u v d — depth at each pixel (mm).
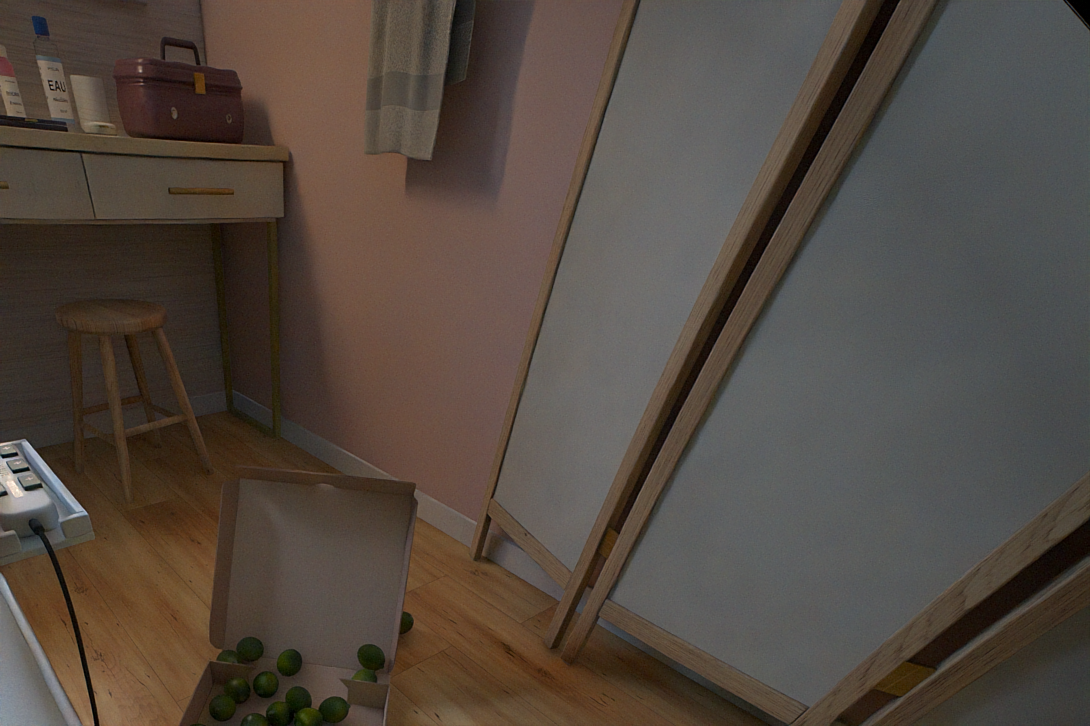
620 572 954
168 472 1755
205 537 1462
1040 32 492
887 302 606
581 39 876
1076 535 686
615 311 864
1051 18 485
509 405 1148
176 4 1484
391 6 1009
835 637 746
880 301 609
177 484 1693
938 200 562
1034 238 531
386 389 1484
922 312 591
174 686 1053
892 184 579
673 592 893
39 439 1857
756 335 692
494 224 1076
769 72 640
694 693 1073
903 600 681
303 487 1016
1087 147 496
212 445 1927
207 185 1378
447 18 949
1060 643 622
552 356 1012
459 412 1317
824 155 600
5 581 275
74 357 1500
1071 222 515
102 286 1718
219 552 1019
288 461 1841
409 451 1508
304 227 1497
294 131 1400
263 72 1413
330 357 1618
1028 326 549
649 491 854
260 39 1384
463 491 1406
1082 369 536
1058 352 542
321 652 1058
